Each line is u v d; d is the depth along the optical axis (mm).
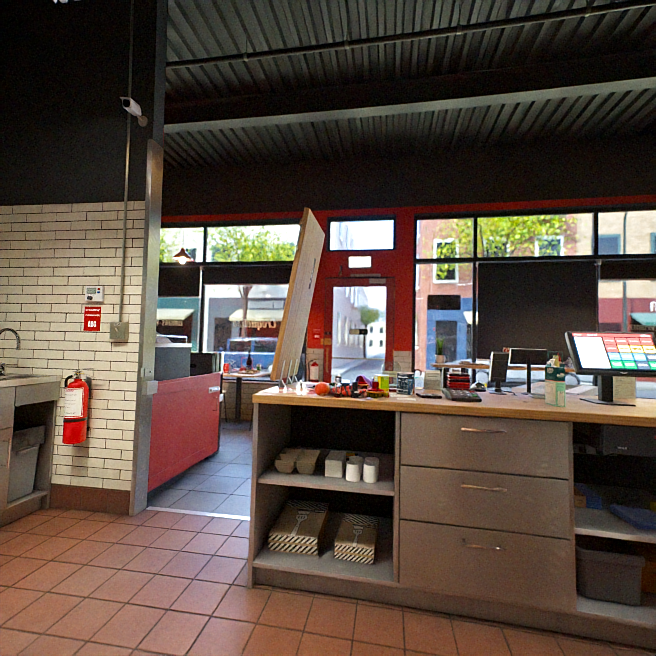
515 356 2045
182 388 2939
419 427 1593
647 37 3210
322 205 5314
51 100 2657
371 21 3118
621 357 1698
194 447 3151
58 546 2036
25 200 2656
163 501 2607
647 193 4589
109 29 2599
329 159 5336
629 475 1981
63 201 2601
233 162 5474
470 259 4941
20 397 2260
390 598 1636
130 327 2462
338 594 1677
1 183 2699
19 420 2544
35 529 2213
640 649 1455
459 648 1414
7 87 2728
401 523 1587
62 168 2615
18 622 1504
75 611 1561
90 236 2551
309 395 1738
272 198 5456
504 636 1485
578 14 2752
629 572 1520
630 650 1449
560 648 1441
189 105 4182
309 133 4741
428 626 1515
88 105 2601
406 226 5086
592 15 3005
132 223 2498
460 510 1548
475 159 4967
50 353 2559
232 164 5604
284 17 3103
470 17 3037
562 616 1517
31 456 2414
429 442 1583
